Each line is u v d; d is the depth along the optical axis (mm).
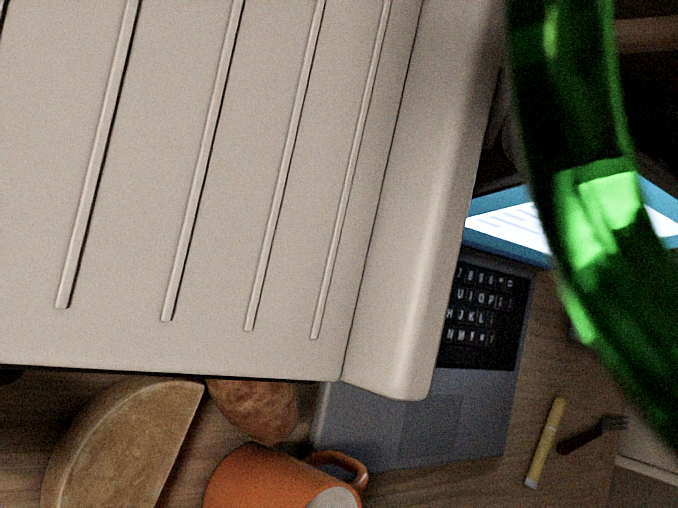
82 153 225
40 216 218
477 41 320
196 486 504
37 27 210
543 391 898
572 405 970
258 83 273
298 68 287
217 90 257
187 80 250
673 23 482
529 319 845
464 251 688
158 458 442
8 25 204
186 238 256
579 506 1035
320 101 298
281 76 281
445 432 709
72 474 403
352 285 330
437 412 694
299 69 287
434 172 319
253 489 478
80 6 219
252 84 271
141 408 430
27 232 216
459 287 691
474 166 330
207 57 255
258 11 269
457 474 768
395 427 646
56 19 214
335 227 314
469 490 792
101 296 237
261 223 283
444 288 326
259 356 292
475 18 321
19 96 209
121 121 233
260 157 278
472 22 321
